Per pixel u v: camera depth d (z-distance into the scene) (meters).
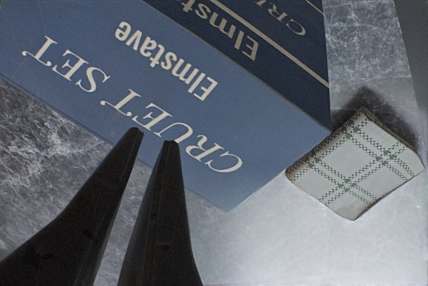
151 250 0.051
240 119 0.131
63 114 0.145
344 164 0.295
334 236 0.384
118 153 0.063
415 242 0.368
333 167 0.299
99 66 0.127
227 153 0.143
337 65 0.256
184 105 0.131
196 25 0.116
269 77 0.123
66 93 0.138
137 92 0.131
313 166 0.303
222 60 0.117
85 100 0.138
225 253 0.443
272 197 0.360
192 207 0.394
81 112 0.143
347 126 0.275
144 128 0.142
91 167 0.382
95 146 0.359
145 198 0.071
